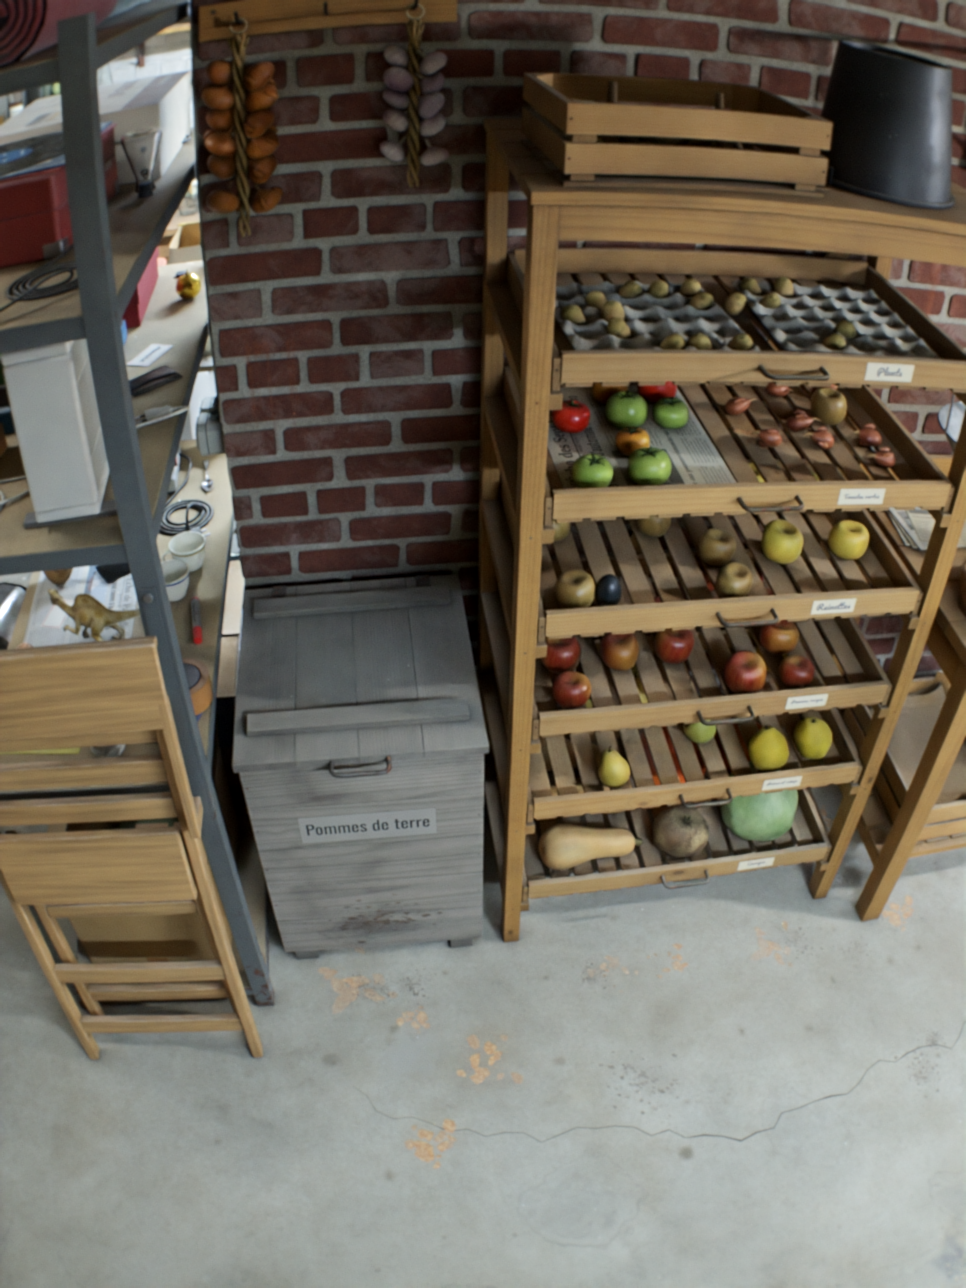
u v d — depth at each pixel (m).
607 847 2.245
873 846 2.285
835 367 1.456
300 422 1.946
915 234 1.315
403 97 1.476
